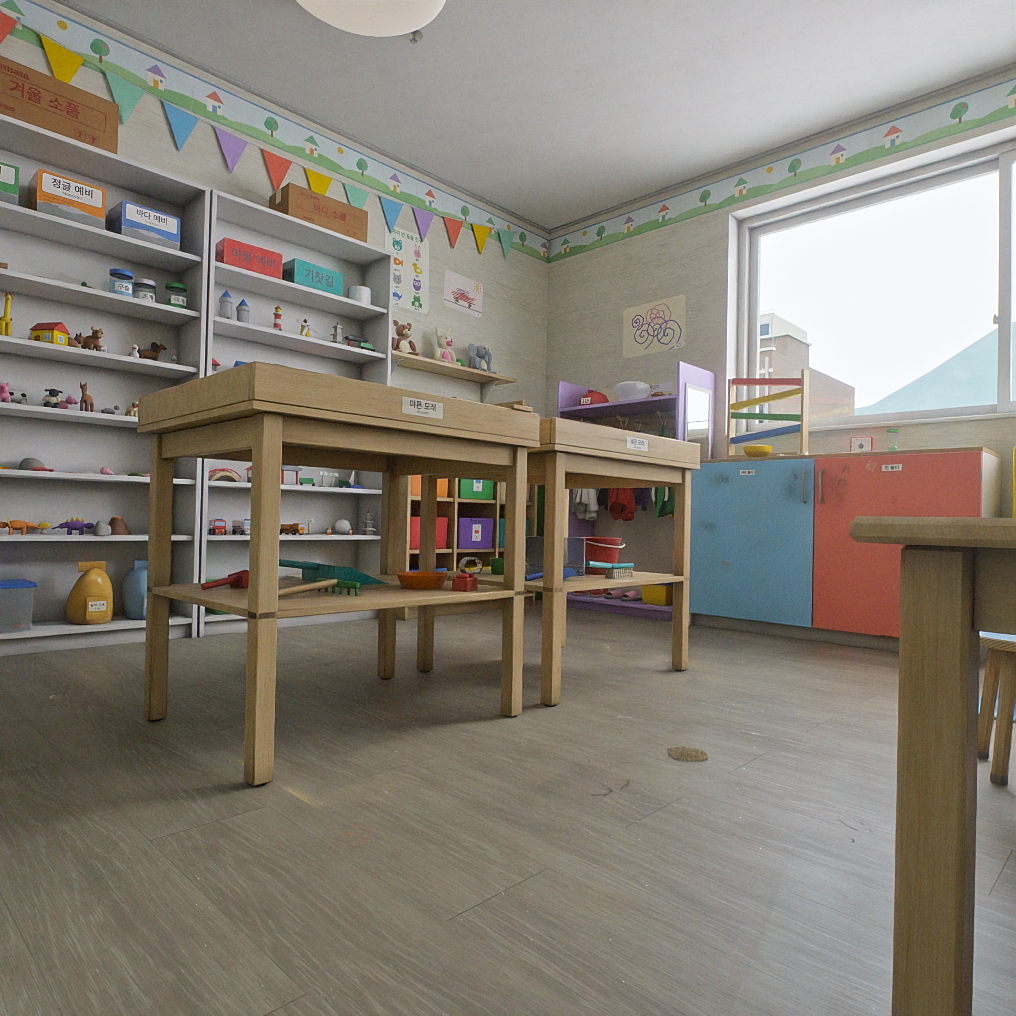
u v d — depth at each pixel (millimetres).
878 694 2030
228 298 2855
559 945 795
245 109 3083
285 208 3014
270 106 3168
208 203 2722
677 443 2222
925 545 564
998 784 1327
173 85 2861
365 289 3328
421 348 3810
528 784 1281
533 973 744
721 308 3692
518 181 3889
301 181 3283
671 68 2887
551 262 4546
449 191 3947
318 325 3332
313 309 3312
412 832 1074
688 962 769
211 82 2974
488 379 4009
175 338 2858
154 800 1168
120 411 2711
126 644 2533
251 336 2998
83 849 992
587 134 3399
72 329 2590
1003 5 2483
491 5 2553
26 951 758
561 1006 694
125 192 2717
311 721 1641
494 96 3108
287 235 3138
